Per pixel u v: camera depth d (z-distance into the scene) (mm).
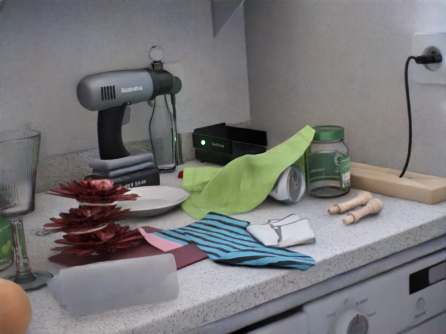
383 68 1271
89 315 755
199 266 879
